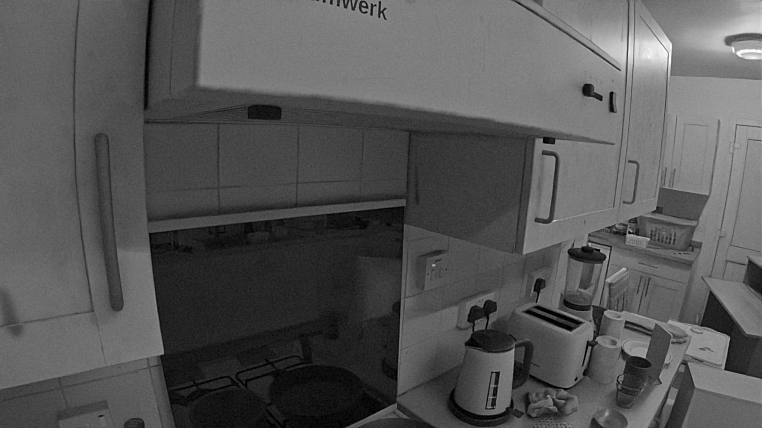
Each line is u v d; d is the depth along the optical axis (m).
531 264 1.440
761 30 1.556
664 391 1.054
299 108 0.335
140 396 0.595
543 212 0.754
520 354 1.187
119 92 0.261
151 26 0.265
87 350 0.276
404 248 0.963
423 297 1.050
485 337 0.978
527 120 0.370
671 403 1.841
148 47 0.275
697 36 1.917
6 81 0.205
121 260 0.287
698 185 2.761
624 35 0.937
